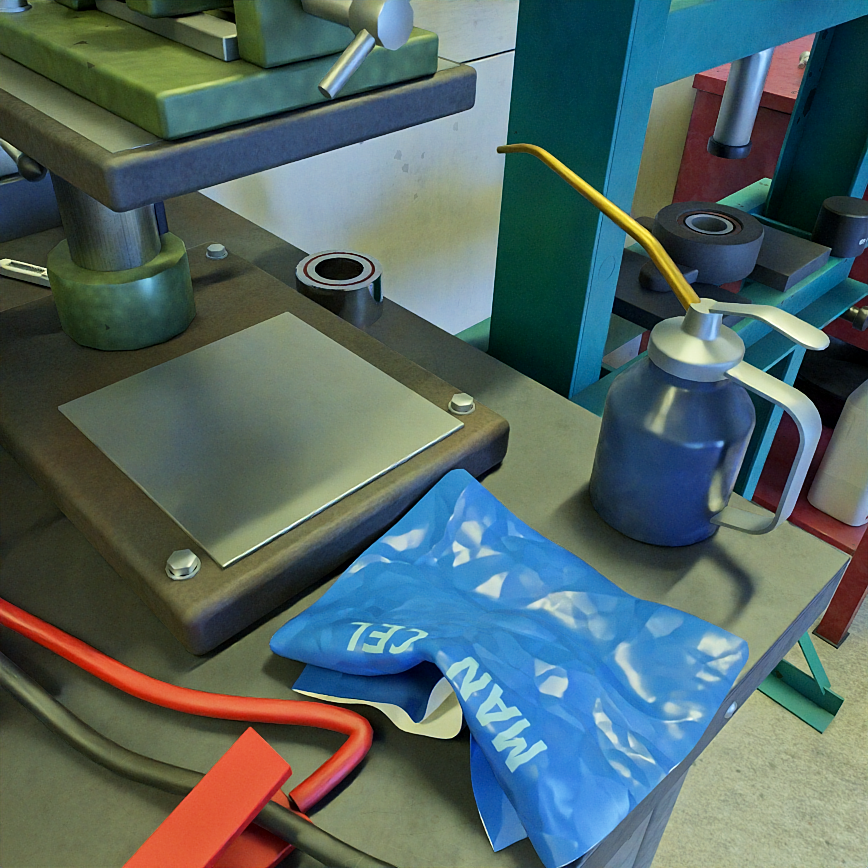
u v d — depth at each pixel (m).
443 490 0.482
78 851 0.344
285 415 0.511
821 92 1.054
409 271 1.179
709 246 0.876
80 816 0.355
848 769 1.388
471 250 1.255
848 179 1.073
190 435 0.493
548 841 0.332
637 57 0.598
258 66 0.328
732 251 0.878
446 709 0.397
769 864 1.265
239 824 0.303
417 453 0.489
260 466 0.474
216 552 0.422
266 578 0.420
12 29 0.364
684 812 1.321
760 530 0.454
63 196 0.518
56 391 0.528
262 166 0.341
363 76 0.358
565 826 0.330
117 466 0.473
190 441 0.489
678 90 1.450
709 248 0.876
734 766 1.384
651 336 0.446
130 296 0.541
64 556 0.467
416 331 0.659
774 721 1.451
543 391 0.602
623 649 0.424
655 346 0.440
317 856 0.331
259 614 0.428
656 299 0.872
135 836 0.349
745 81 0.812
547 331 0.752
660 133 1.474
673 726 0.393
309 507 0.449
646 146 1.462
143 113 0.312
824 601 0.491
